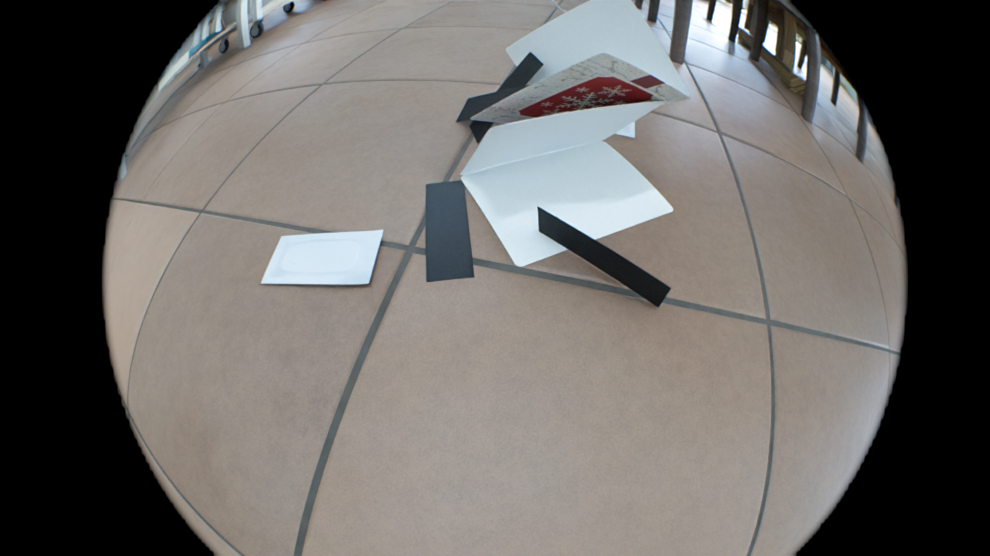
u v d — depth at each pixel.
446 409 0.247
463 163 0.395
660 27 0.859
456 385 0.257
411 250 0.327
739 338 0.277
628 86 0.279
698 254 0.329
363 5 1.045
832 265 0.330
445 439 0.234
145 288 0.292
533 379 0.261
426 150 0.409
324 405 0.243
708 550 0.174
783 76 0.752
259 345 0.266
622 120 0.345
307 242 0.326
